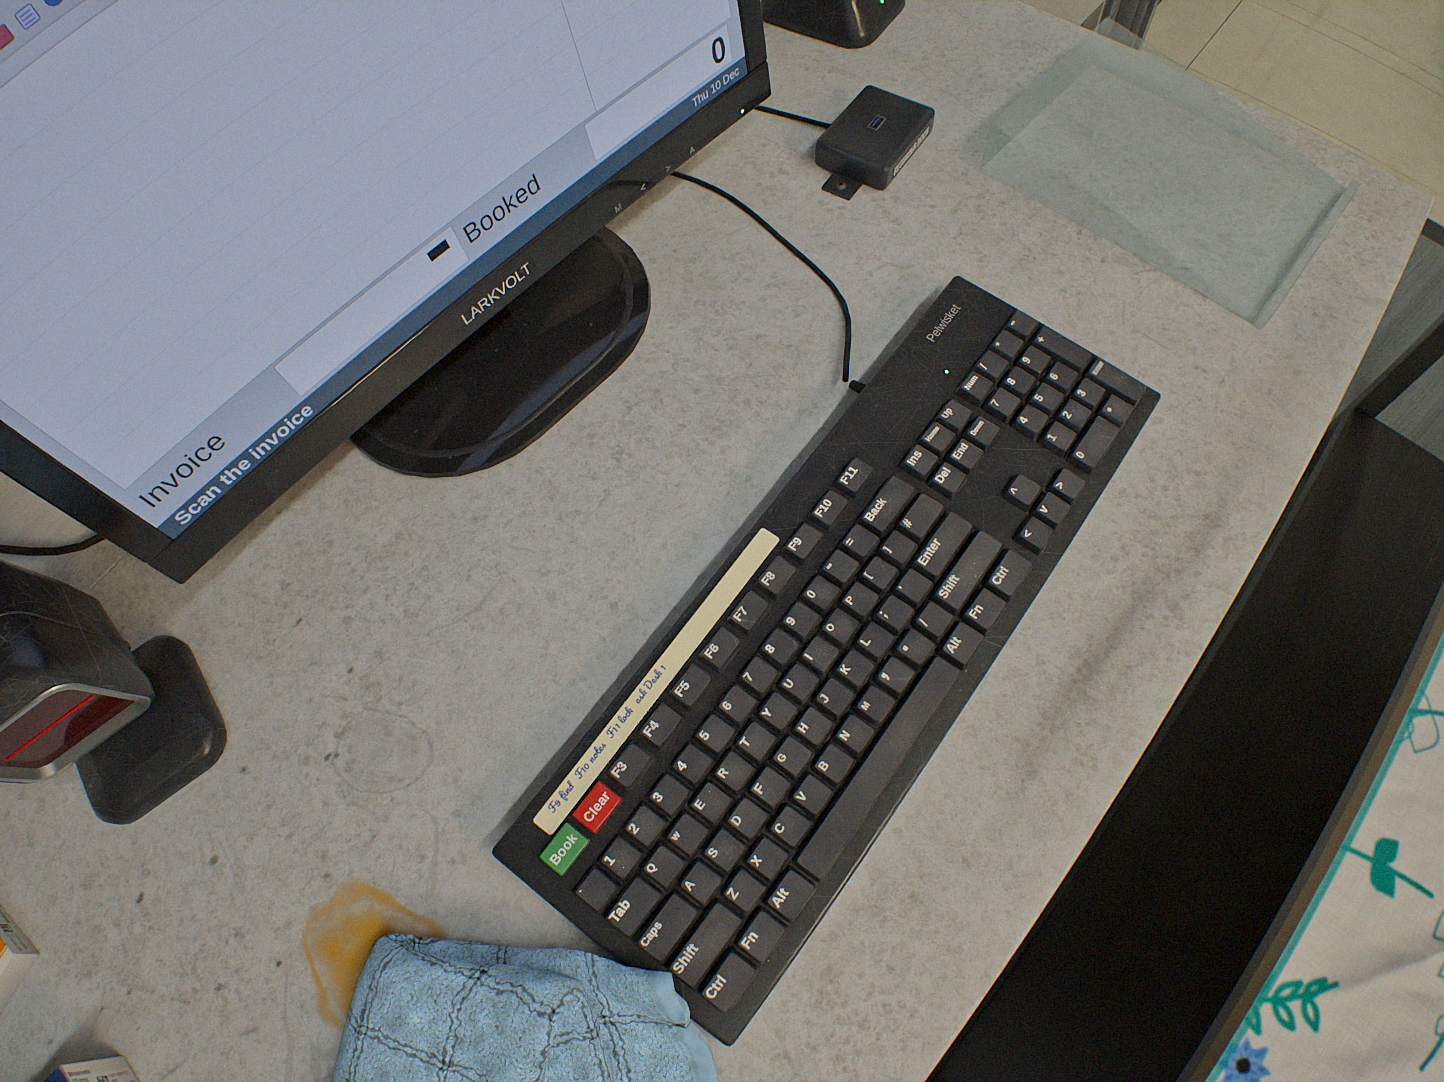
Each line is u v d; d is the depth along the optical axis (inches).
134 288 12.77
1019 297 21.37
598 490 20.00
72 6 9.69
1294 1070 16.98
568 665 18.27
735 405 20.68
